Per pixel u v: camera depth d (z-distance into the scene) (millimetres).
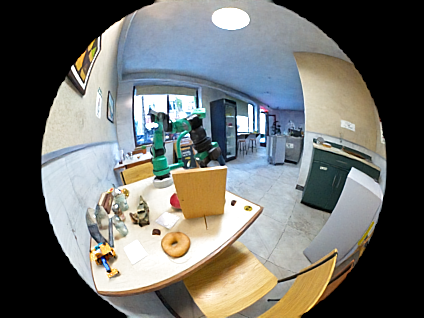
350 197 246
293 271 425
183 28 564
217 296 215
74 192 154
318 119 1073
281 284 353
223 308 145
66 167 117
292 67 1323
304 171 1501
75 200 147
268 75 2117
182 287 442
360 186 168
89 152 377
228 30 675
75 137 191
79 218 134
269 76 2164
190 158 2601
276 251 709
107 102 742
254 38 783
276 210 1275
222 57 1536
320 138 1058
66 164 119
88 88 197
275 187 1843
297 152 2780
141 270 142
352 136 588
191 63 1717
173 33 632
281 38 553
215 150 300
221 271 352
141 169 879
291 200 1406
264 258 674
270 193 1684
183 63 1663
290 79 1952
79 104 161
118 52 412
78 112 175
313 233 718
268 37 653
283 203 1383
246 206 415
